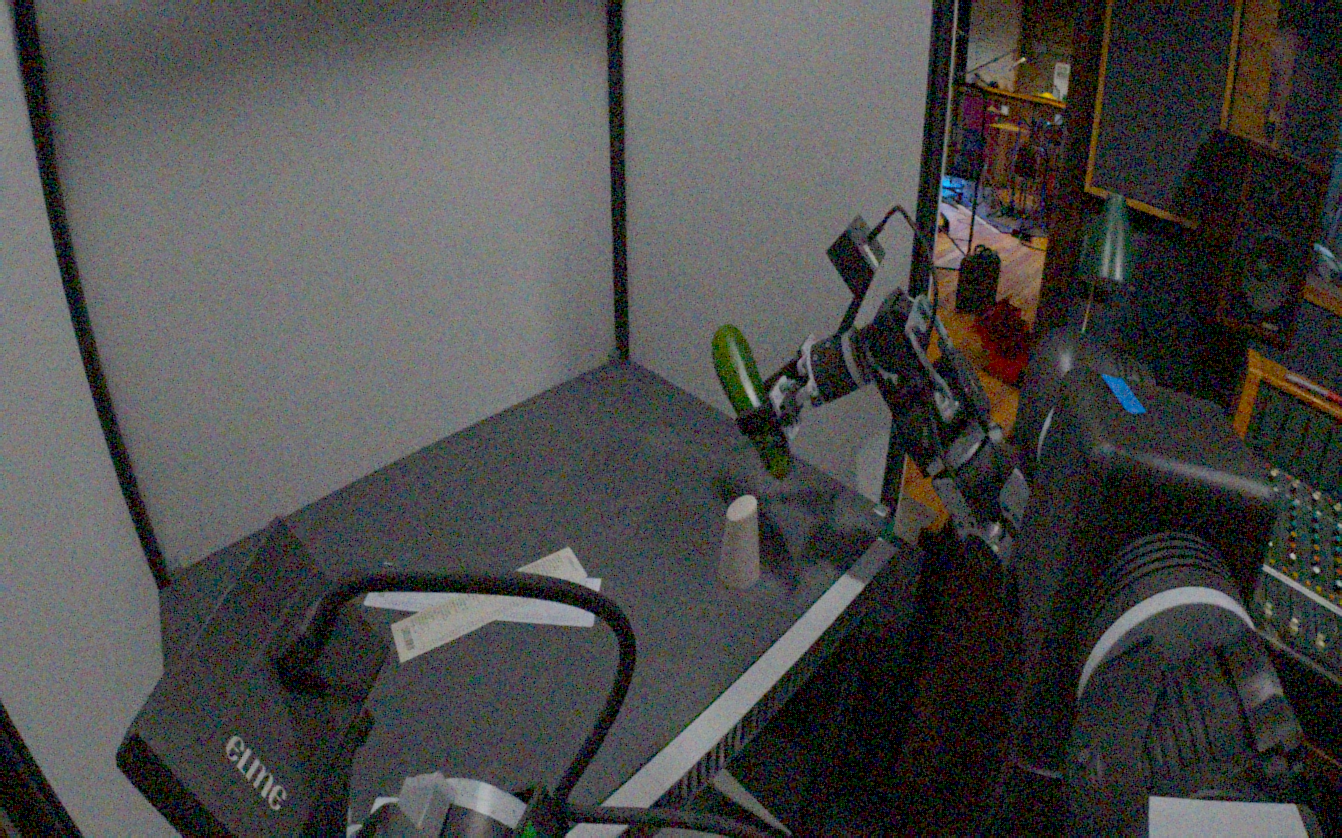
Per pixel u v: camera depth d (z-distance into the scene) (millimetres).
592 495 853
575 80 946
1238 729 162
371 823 163
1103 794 193
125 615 480
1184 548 243
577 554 759
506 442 957
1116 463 263
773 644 655
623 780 525
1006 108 8014
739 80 816
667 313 1068
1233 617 210
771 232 852
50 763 233
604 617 158
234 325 683
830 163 749
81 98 469
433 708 574
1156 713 195
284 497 793
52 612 301
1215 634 216
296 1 620
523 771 528
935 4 569
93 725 316
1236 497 239
